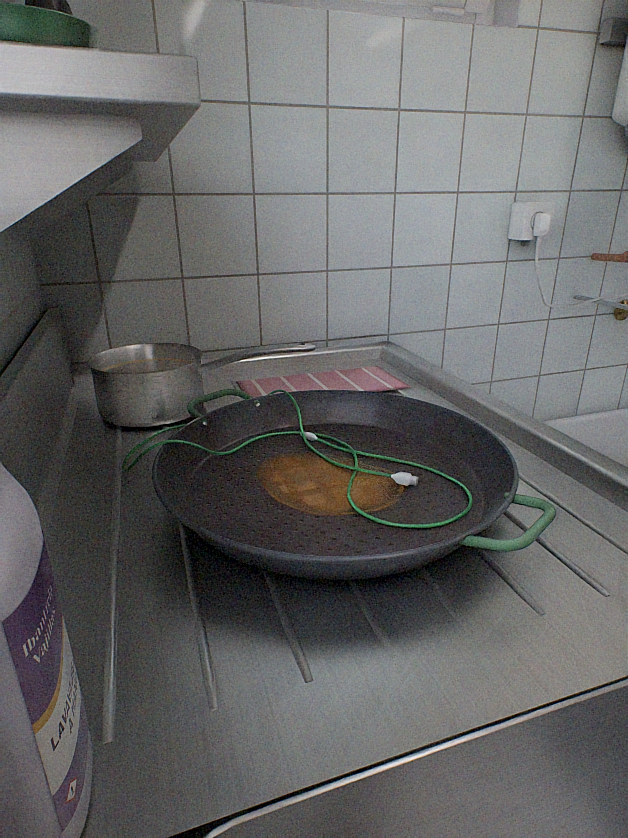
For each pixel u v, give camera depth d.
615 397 1.511
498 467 0.619
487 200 1.163
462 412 0.870
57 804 0.270
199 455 0.697
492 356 1.321
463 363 1.301
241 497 0.615
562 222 1.245
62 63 0.331
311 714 0.364
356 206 1.075
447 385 0.925
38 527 0.269
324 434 0.777
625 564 0.509
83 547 0.541
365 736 0.349
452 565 0.509
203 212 0.988
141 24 0.859
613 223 1.292
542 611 0.451
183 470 0.652
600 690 0.382
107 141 0.402
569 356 1.401
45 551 0.276
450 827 0.374
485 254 1.210
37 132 0.386
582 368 1.431
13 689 0.235
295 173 1.015
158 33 0.870
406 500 0.605
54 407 0.771
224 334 1.084
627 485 0.597
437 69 1.030
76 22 0.378
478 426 0.691
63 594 0.477
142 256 0.982
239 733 0.352
